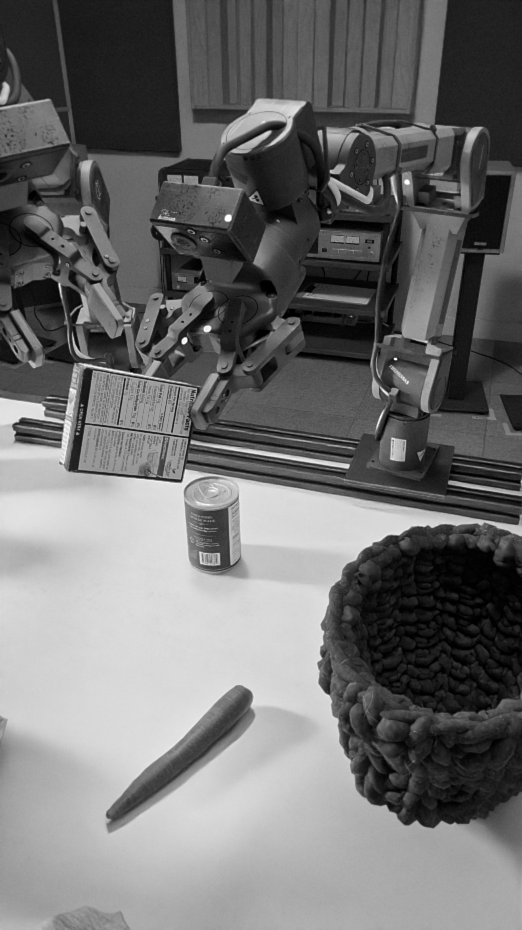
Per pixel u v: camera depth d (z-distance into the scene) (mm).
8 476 1087
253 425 1152
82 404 485
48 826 617
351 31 3038
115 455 502
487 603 670
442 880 575
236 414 2924
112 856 594
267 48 3135
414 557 646
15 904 563
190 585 876
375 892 568
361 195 630
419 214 900
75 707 723
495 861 588
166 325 589
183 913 556
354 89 3145
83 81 3488
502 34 2895
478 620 677
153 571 898
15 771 662
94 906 561
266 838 606
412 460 1005
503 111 3028
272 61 3224
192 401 520
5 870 585
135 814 625
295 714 713
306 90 3164
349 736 583
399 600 657
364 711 494
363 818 620
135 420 503
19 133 466
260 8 3096
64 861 591
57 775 658
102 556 924
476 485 1055
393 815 622
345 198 612
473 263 2671
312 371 3269
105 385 490
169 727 701
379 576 606
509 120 3038
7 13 3303
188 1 3119
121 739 690
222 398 525
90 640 800
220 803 633
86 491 1051
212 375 527
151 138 3528
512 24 2869
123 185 3744
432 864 586
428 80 3095
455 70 3006
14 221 543
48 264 545
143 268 3950
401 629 666
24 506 1020
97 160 3718
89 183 819
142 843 603
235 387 535
